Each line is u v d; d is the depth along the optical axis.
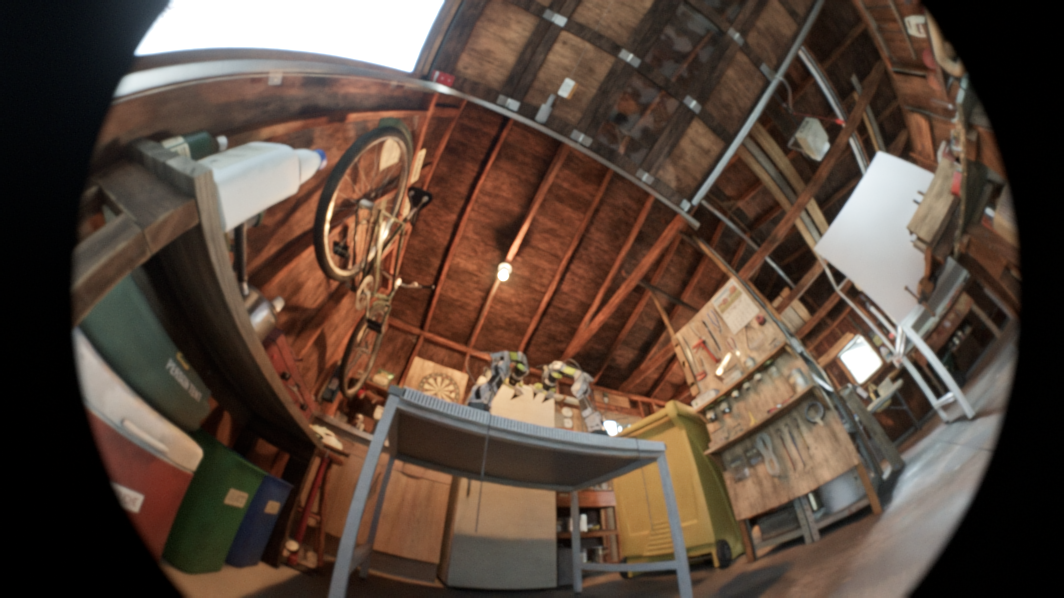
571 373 1.496
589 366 3.641
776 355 1.202
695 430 1.686
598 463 1.139
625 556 1.322
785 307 2.776
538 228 2.863
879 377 1.919
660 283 3.335
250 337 0.316
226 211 0.197
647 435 1.867
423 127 1.578
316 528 0.733
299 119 0.541
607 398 3.493
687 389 3.945
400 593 0.577
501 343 3.306
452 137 2.380
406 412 0.738
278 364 0.469
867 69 0.842
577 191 2.774
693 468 1.387
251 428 0.570
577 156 2.633
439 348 3.001
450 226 2.711
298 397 0.555
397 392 0.746
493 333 3.239
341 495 1.014
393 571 0.847
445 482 1.435
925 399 1.025
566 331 3.377
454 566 0.923
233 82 0.243
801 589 0.217
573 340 3.380
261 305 0.360
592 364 3.636
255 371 0.373
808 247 3.039
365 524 0.964
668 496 0.880
